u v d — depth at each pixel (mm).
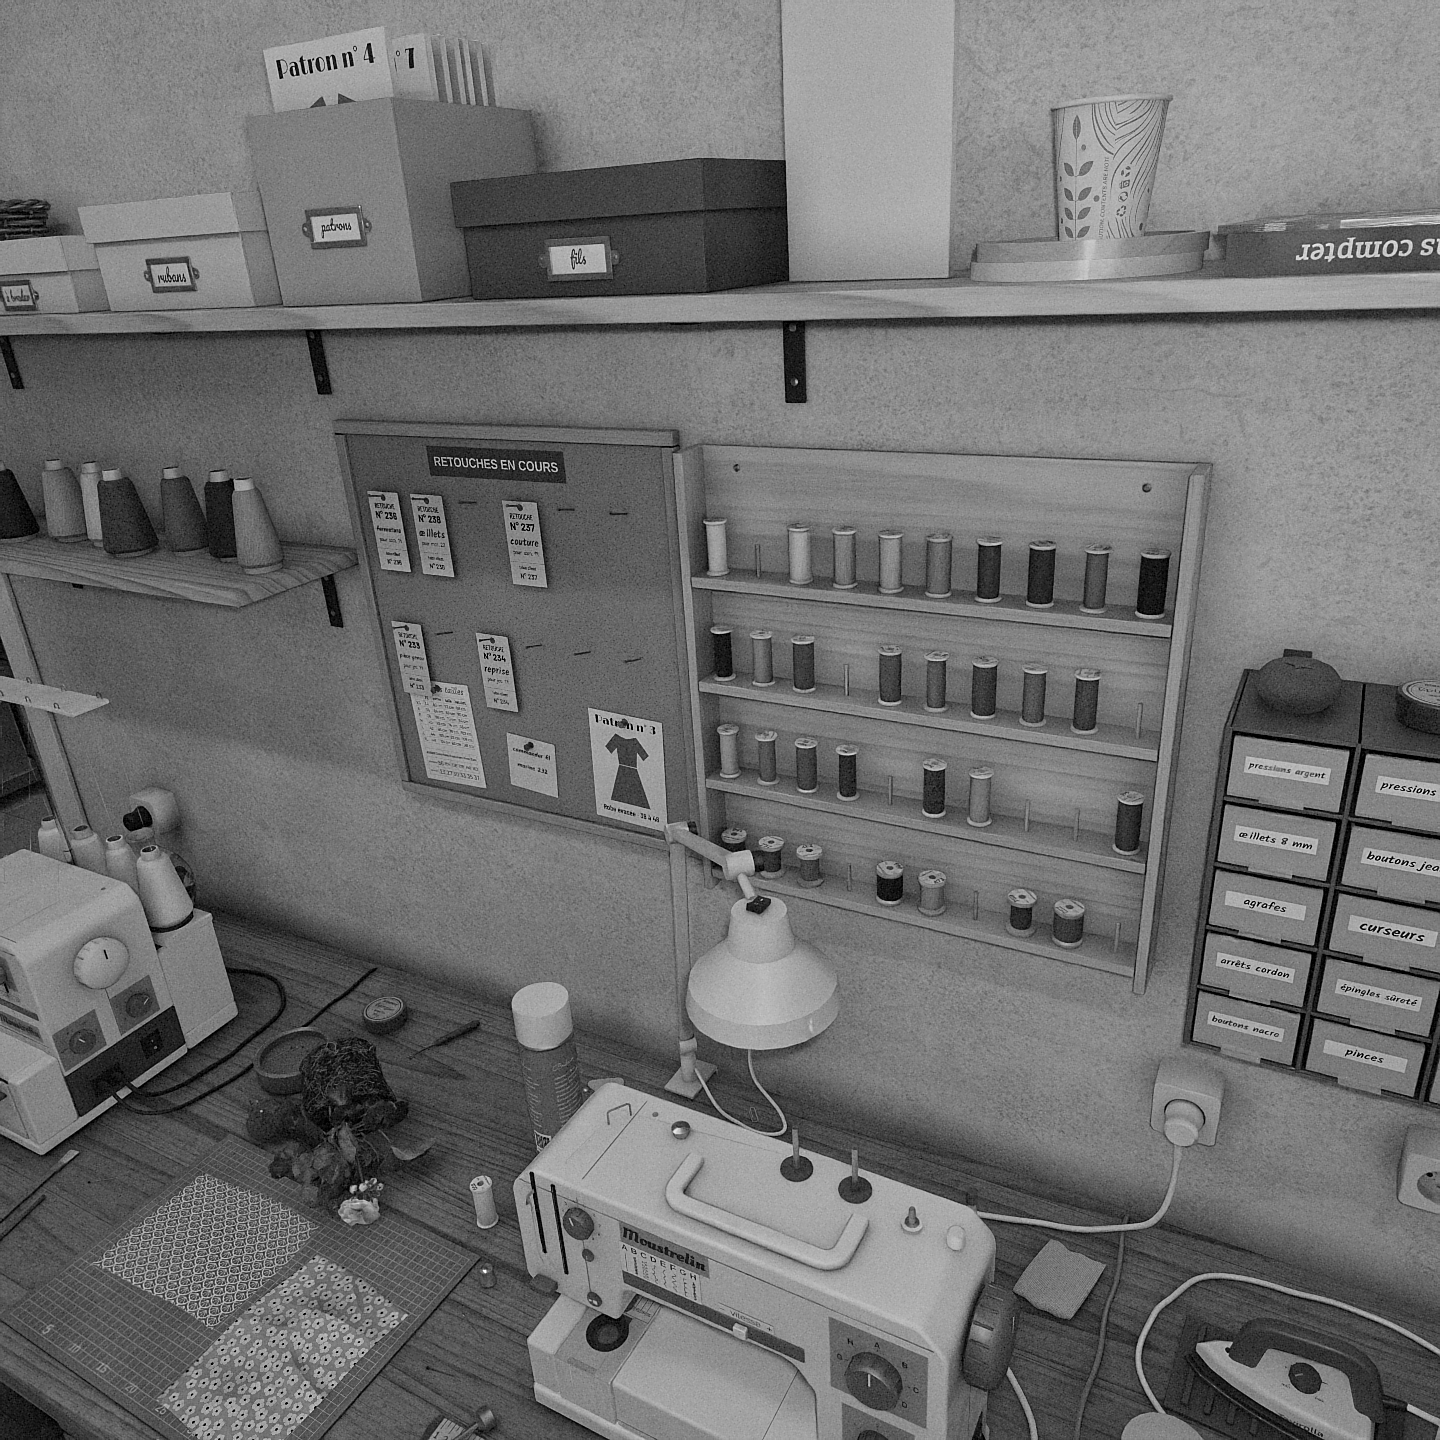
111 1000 1472
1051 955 1145
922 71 814
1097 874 1134
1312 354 881
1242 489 942
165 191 1398
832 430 1097
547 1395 1068
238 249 1092
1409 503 888
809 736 1238
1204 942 983
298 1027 1640
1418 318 840
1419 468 876
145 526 1501
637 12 1032
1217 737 1031
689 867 1411
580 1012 1623
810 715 1227
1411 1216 1121
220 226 1085
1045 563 1005
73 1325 1196
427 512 1368
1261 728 881
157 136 1370
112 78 1369
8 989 1409
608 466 1224
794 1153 942
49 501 1580
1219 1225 1235
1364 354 865
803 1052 1439
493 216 937
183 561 1464
